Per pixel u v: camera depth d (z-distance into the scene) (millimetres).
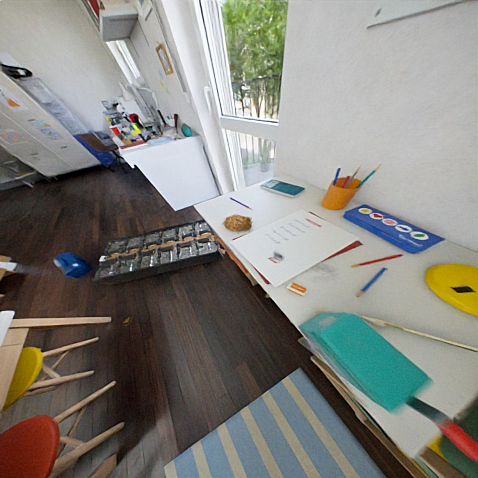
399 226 376
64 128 2528
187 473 560
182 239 1256
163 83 1231
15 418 719
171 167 1355
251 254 399
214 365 765
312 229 433
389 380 146
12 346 564
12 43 1973
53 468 468
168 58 926
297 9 342
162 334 890
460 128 267
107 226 1713
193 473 558
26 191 2796
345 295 307
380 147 370
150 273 1150
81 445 546
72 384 781
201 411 663
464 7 208
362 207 439
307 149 535
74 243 1575
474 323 253
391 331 259
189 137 1236
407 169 355
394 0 241
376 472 517
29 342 950
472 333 245
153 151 1197
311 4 321
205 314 938
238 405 662
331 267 352
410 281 310
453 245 353
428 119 288
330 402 636
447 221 353
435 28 232
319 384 676
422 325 260
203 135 1211
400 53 270
